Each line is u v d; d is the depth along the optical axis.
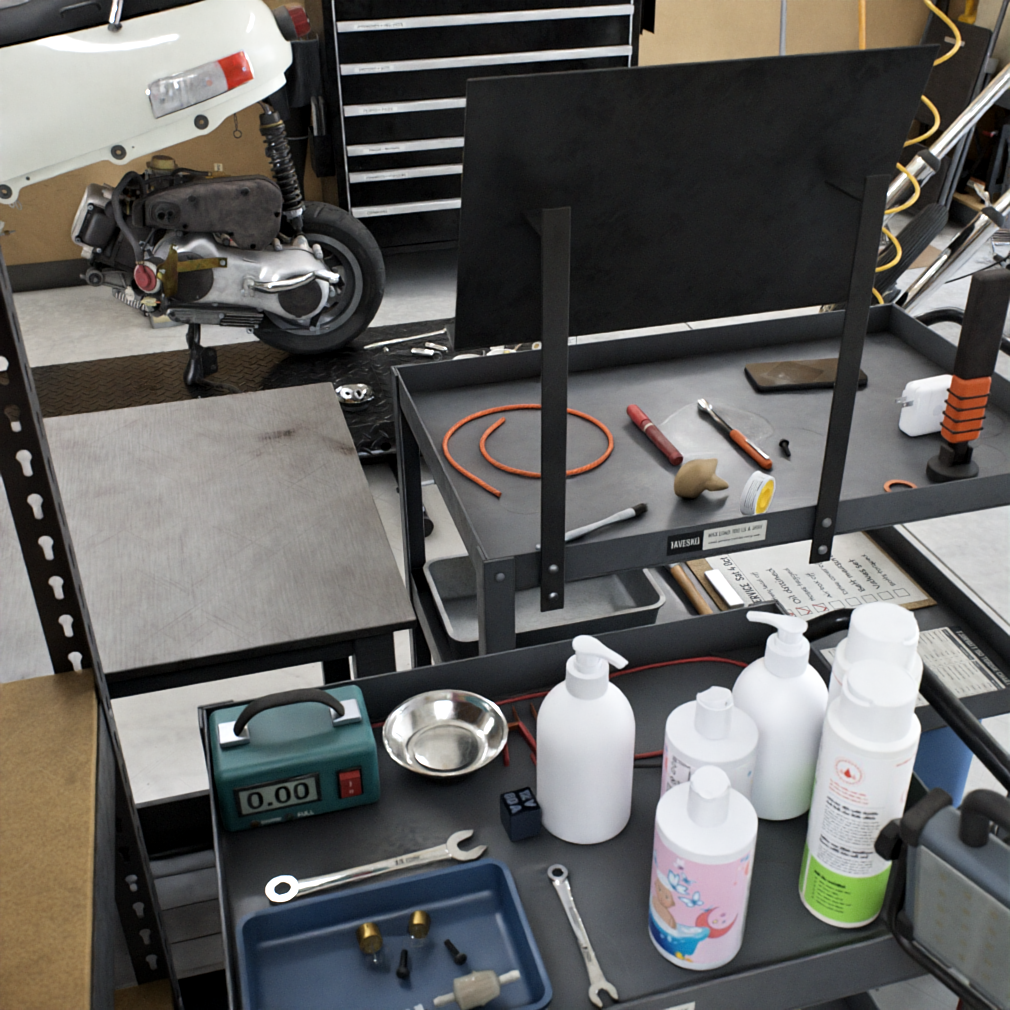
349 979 0.852
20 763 0.892
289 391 1.554
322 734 0.966
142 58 2.615
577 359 1.611
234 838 0.970
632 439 1.449
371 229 3.983
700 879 0.807
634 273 1.147
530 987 0.840
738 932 0.850
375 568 1.198
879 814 0.824
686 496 1.309
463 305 1.120
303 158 4.137
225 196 2.822
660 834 0.818
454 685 1.097
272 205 2.863
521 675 1.114
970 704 1.465
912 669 0.866
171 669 1.078
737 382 1.583
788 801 0.967
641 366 1.631
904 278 4.241
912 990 1.746
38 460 0.889
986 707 1.476
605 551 1.190
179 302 3.005
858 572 1.752
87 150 2.672
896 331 1.706
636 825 0.977
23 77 2.587
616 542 1.188
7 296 0.803
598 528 1.268
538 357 1.593
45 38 2.597
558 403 1.079
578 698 0.910
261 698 0.958
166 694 2.337
